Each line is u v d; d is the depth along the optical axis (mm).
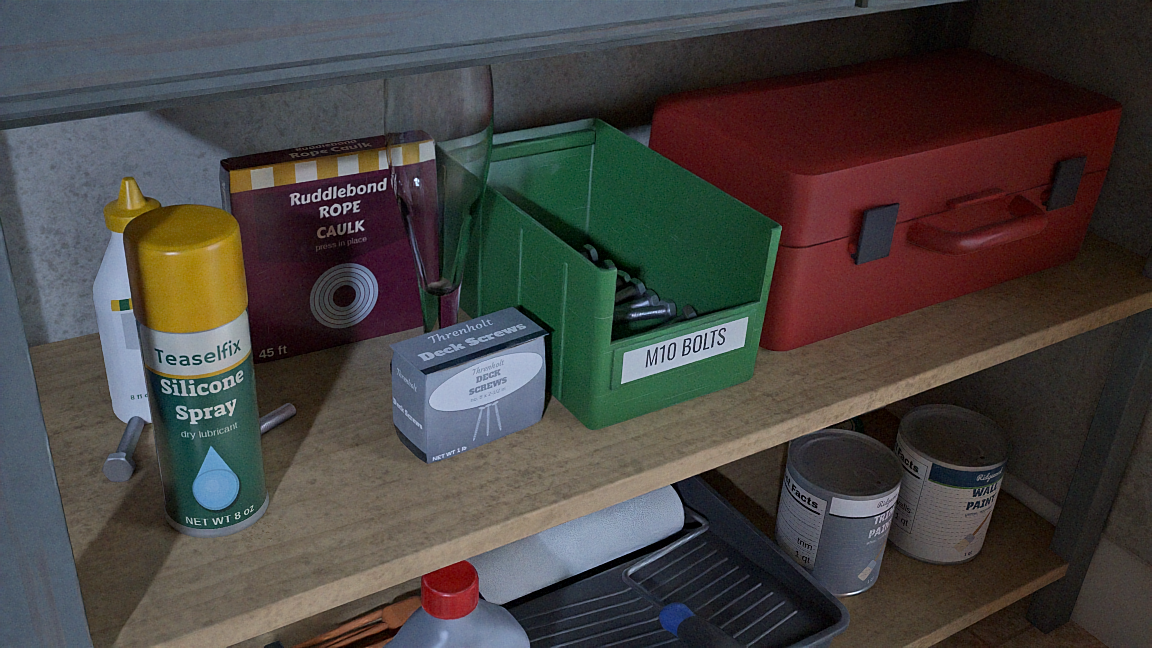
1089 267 1036
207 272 584
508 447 754
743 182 846
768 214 829
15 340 475
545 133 922
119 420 757
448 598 765
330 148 790
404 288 856
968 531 1137
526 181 933
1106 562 1188
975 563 1162
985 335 917
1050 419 1223
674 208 876
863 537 1073
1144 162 1066
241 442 644
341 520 682
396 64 504
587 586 1060
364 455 738
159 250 572
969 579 1141
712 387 817
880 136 874
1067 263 1040
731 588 1052
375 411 781
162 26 439
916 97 960
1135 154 1071
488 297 856
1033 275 1015
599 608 1028
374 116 918
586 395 762
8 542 515
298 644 1005
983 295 977
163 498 691
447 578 778
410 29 495
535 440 762
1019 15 1142
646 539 1121
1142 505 1151
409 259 846
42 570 531
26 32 414
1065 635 1221
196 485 644
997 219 940
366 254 826
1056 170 954
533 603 1039
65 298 850
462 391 720
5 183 790
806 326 871
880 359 876
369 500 699
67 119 455
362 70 497
